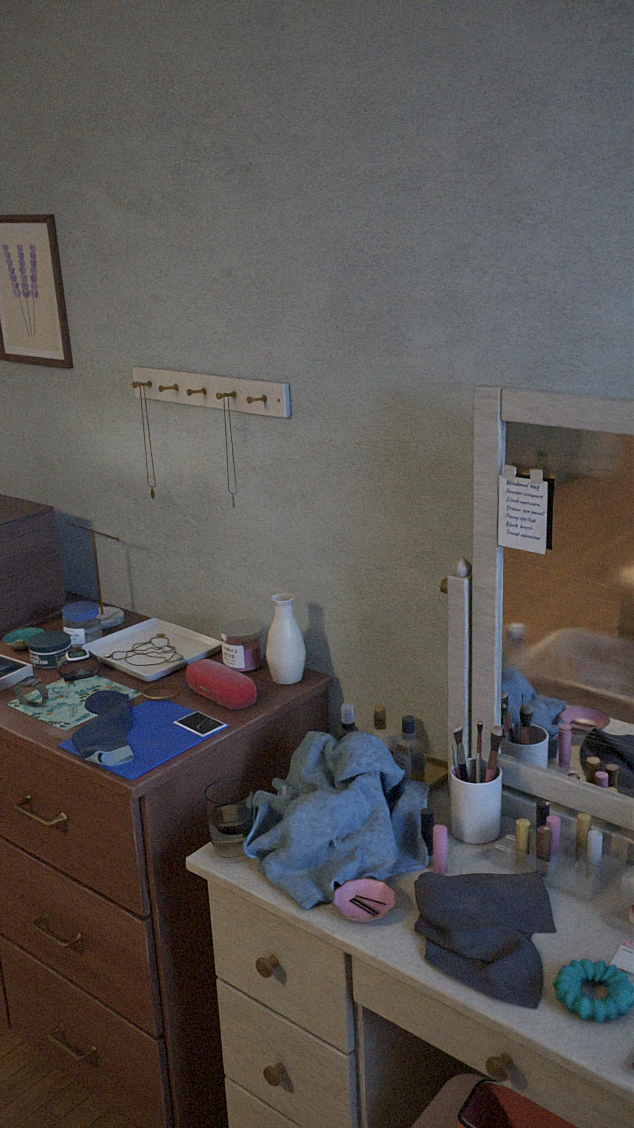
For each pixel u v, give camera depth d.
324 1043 1.572
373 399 1.759
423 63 1.533
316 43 1.638
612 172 1.404
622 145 1.386
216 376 1.956
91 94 1.978
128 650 2.120
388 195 1.631
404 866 1.586
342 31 1.603
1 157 2.195
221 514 2.076
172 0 1.794
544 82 1.429
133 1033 1.883
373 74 1.590
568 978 1.329
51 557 2.270
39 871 1.940
